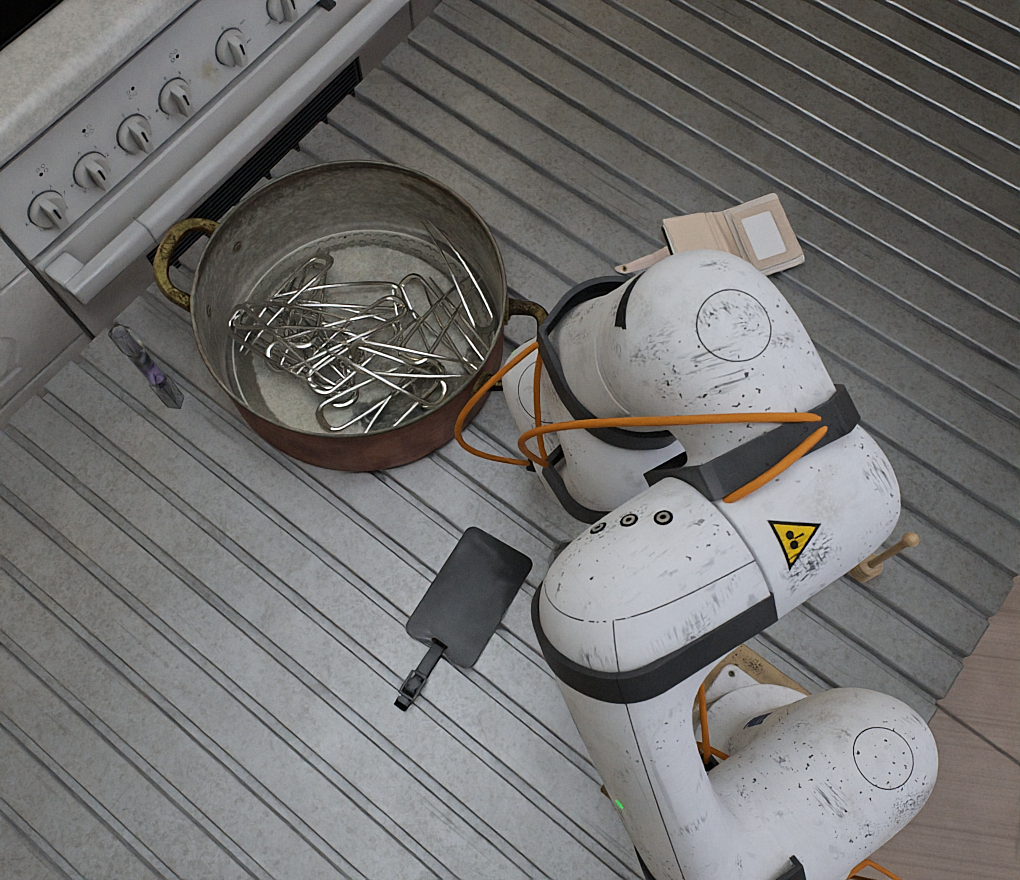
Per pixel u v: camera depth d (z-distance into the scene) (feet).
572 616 1.280
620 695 1.265
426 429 2.685
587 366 1.541
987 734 4.939
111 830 2.527
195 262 3.131
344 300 3.072
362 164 2.884
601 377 1.497
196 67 3.300
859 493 1.308
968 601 2.744
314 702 2.632
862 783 1.639
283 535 2.802
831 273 3.102
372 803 2.543
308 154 3.316
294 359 2.910
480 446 2.897
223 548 2.789
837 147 3.275
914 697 2.630
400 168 2.869
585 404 1.637
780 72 3.389
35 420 2.936
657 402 1.372
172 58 3.186
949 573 2.751
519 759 2.576
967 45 3.437
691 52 3.457
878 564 2.631
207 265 2.797
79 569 2.769
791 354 1.305
